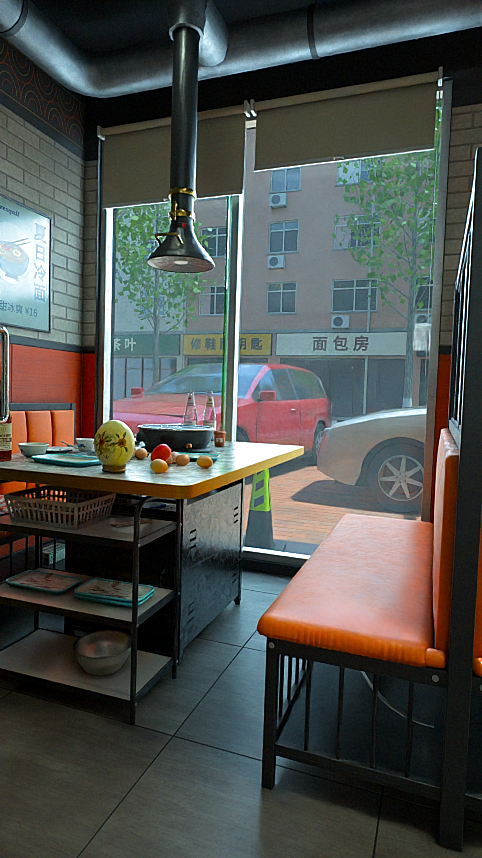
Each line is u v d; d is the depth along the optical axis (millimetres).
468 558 1153
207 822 1245
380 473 4811
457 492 1166
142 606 1712
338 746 1293
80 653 1814
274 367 6869
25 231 2871
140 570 1992
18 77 2777
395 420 4757
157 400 5857
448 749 1184
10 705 1679
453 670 1173
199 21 2251
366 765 1277
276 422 6416
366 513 4678
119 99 3217
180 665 1960
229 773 1409
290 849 1178
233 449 2526
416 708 1555
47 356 3088
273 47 2445
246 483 6074
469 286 1131
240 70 2586
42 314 3025
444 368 2643
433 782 1227
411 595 1505
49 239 3048
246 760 1461
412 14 2222
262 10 2724
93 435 3385
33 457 1859
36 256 2957
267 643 1338
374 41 2346
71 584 1873
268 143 2887
